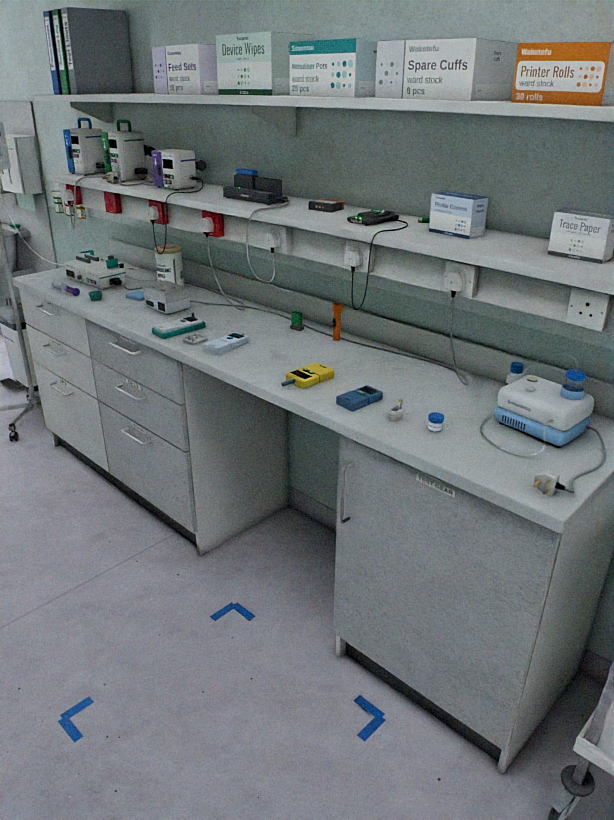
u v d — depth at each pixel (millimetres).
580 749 1501
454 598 1620
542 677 1689
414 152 1867
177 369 2186
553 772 1745
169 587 2408
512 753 1743
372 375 1939
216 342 2113
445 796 1689
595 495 1416
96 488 2990
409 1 1718
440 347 2009
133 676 2040
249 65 1895
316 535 2690
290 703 1955
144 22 2503
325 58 1692
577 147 1546
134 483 2731
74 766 1759
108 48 2529
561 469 1473
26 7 3076
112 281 2723
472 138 1728
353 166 2036
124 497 2928
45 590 2385
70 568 2496
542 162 1619
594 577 1750
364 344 2152
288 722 1896
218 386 2343
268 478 2723
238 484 2596
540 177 1635
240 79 1937
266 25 2087
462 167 1777
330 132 2054
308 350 2116
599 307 1362
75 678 2029
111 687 2001
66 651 2127
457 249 1553
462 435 1614
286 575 2471
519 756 1791
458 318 1952
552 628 1581
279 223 1927
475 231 1660
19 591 2378
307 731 1869
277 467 2743
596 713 1456
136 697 1969
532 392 1595
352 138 2002
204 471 2431
